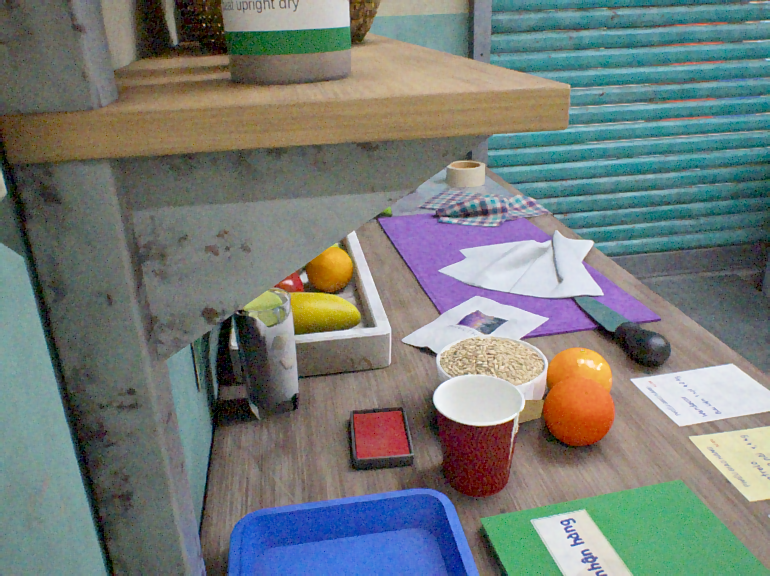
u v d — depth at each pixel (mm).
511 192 1702
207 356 778
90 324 303
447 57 456
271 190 315
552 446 734
